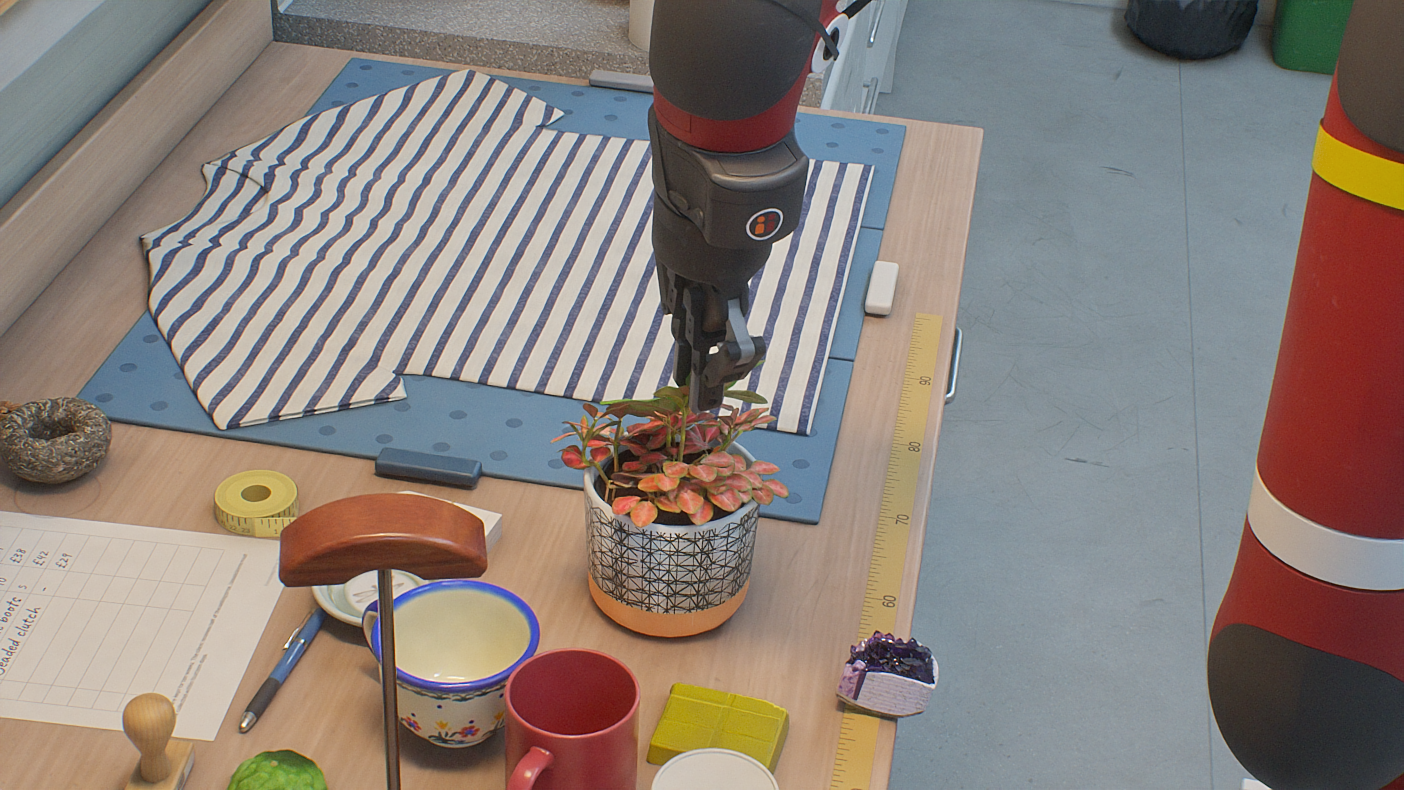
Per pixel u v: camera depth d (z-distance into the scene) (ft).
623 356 5.580
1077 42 15.180
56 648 4.497
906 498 5.137
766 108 3.712
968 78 14.527
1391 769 3.523
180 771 4.126
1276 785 3.596
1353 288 3.074
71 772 4.181
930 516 10.059
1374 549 3.235
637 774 4.261
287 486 4.960
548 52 7.327
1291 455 3.257
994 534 9.961
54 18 5.755
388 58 7.225
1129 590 9.643
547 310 5.765
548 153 6.600
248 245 5.981
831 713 4.451
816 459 5.238
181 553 4.802
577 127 6.799
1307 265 3.149
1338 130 3.039
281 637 4.569
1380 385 3.103
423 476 5.067
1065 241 12.541
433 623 4.398
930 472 5.246
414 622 4.366
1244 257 12.486
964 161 6.772
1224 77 14.775
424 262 5.957
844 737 4.385
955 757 8.618
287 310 5.691
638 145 6.685
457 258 5.987
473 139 6.653
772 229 3.838
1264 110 14.326
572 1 7.667
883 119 7.013
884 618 4.731
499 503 5.035
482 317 5.714
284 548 3.426
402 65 7.142
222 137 6.637
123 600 4.647
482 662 4.434
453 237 6.092
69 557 4.767
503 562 4.838
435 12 7.511
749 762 3.798
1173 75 14.758
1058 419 10.854
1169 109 14.258
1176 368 11.353
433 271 5.916
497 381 5.452
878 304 5.854
